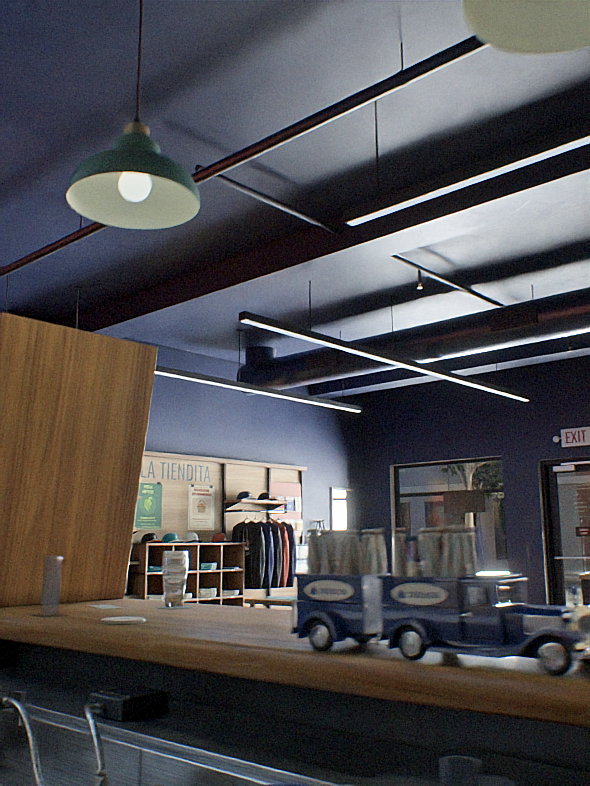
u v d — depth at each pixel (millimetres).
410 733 1409
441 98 3637
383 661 1237
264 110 3727
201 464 8270
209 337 7818
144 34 3166
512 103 3682
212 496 8320
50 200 4685
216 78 3468
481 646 1188
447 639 1208
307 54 3303
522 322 6103
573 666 1161
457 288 5999
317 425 9800
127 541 2687
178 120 3810
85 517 2562
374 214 3521
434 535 1267
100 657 2072
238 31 3151
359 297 6577
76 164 4244
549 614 1134
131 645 1664
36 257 5105
